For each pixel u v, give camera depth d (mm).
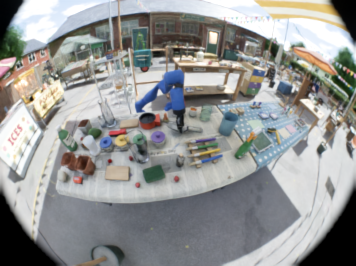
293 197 683
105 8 4669
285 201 691
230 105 979
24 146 650
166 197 418
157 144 596
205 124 771
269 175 1037
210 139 623
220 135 694
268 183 954
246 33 6478
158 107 2117
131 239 547
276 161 1182
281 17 1220
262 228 542
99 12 4422
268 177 1018
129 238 551
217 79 3498
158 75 3516
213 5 6670
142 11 4571
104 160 509
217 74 3950
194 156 542
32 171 635
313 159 1011
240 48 7126
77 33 4133
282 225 465
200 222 732
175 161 549
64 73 2600
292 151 1267
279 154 564
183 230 672
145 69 3750
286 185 855
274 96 2973
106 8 4666
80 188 353
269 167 1129
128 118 789
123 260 338
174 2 5605
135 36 5256
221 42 6838
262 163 517
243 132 715
